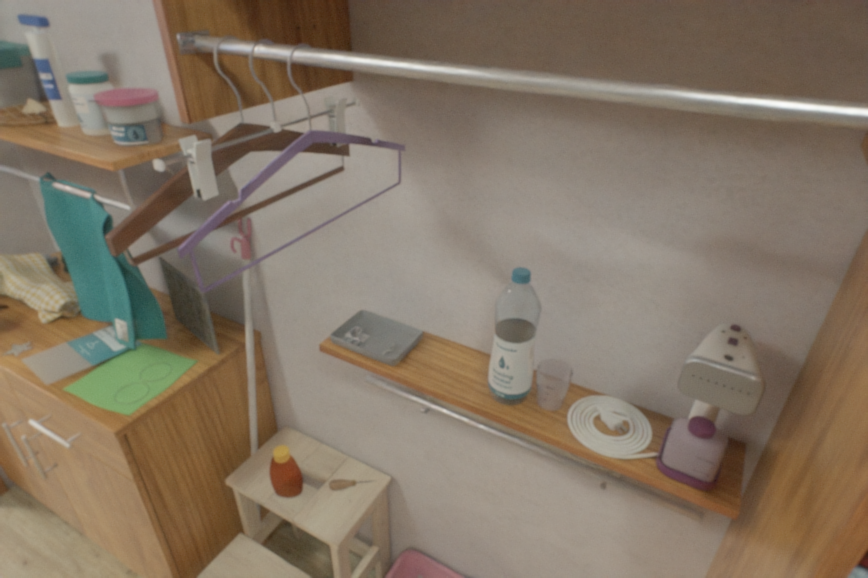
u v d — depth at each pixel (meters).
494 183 0.967
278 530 1.923
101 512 1.593
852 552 0.504
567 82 0.497
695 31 0.719
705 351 0.752
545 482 1.248
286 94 0.881
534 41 0.825
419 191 1.057
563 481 1.217
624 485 1.087
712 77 0.733
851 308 0.679
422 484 1.497
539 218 0.954
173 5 0.681
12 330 1.545
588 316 0.994
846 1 0.636
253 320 1.550
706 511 1.059
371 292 1.254
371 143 0.802
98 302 1.430
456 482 1.416
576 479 1.195
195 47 0.706
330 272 1.293
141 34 1.249
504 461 1.286
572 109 0.842
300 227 1.275
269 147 0.785
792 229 0.767
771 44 0.687
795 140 0.719
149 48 1.257
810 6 0.653
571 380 1.079
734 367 0.722
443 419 1.329
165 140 1.222
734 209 0.792
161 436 1.351
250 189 0.622
